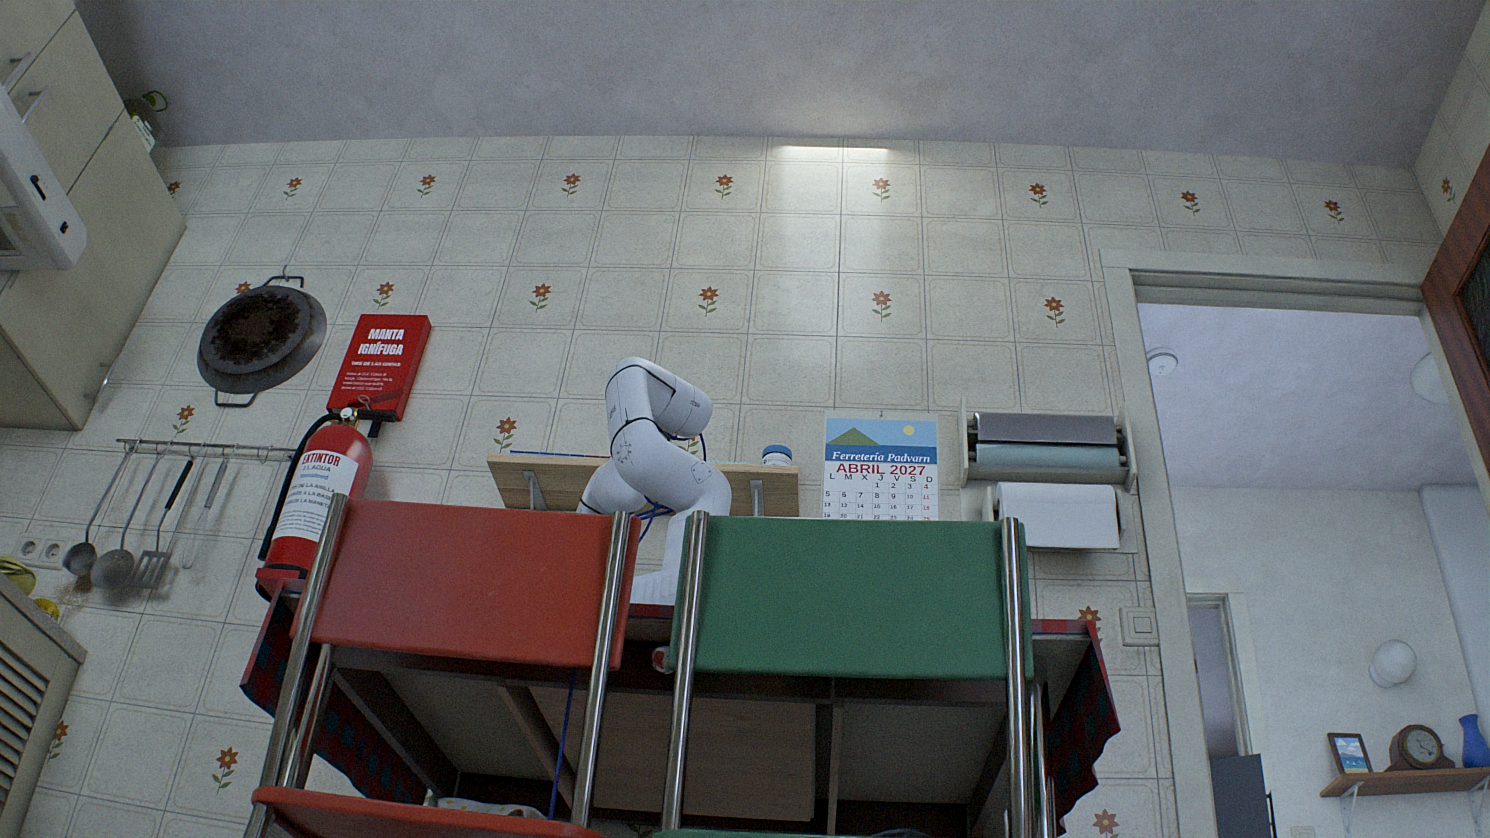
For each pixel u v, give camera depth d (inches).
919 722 58.77
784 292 102.05
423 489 90.19
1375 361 135.73
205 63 111.41
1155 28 101.11
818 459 90.56
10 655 72.57
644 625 51.50
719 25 105.32
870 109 112.10
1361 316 129.43
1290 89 104.70
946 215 107.60
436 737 67.00
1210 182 109.67
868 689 50.96
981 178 110.79
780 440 91.88
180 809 73.38
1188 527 156.79
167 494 90.72
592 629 46.51
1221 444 152.28
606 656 45.52
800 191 110.46
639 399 61.50
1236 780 106.09
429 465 91.67
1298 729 136.71
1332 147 109.76
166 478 91.78
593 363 97.76
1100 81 106.70
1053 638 49.96
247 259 108.40
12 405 92.89
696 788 63.08
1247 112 107.61
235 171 117.47
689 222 108.32
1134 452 86.01
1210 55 102.76
